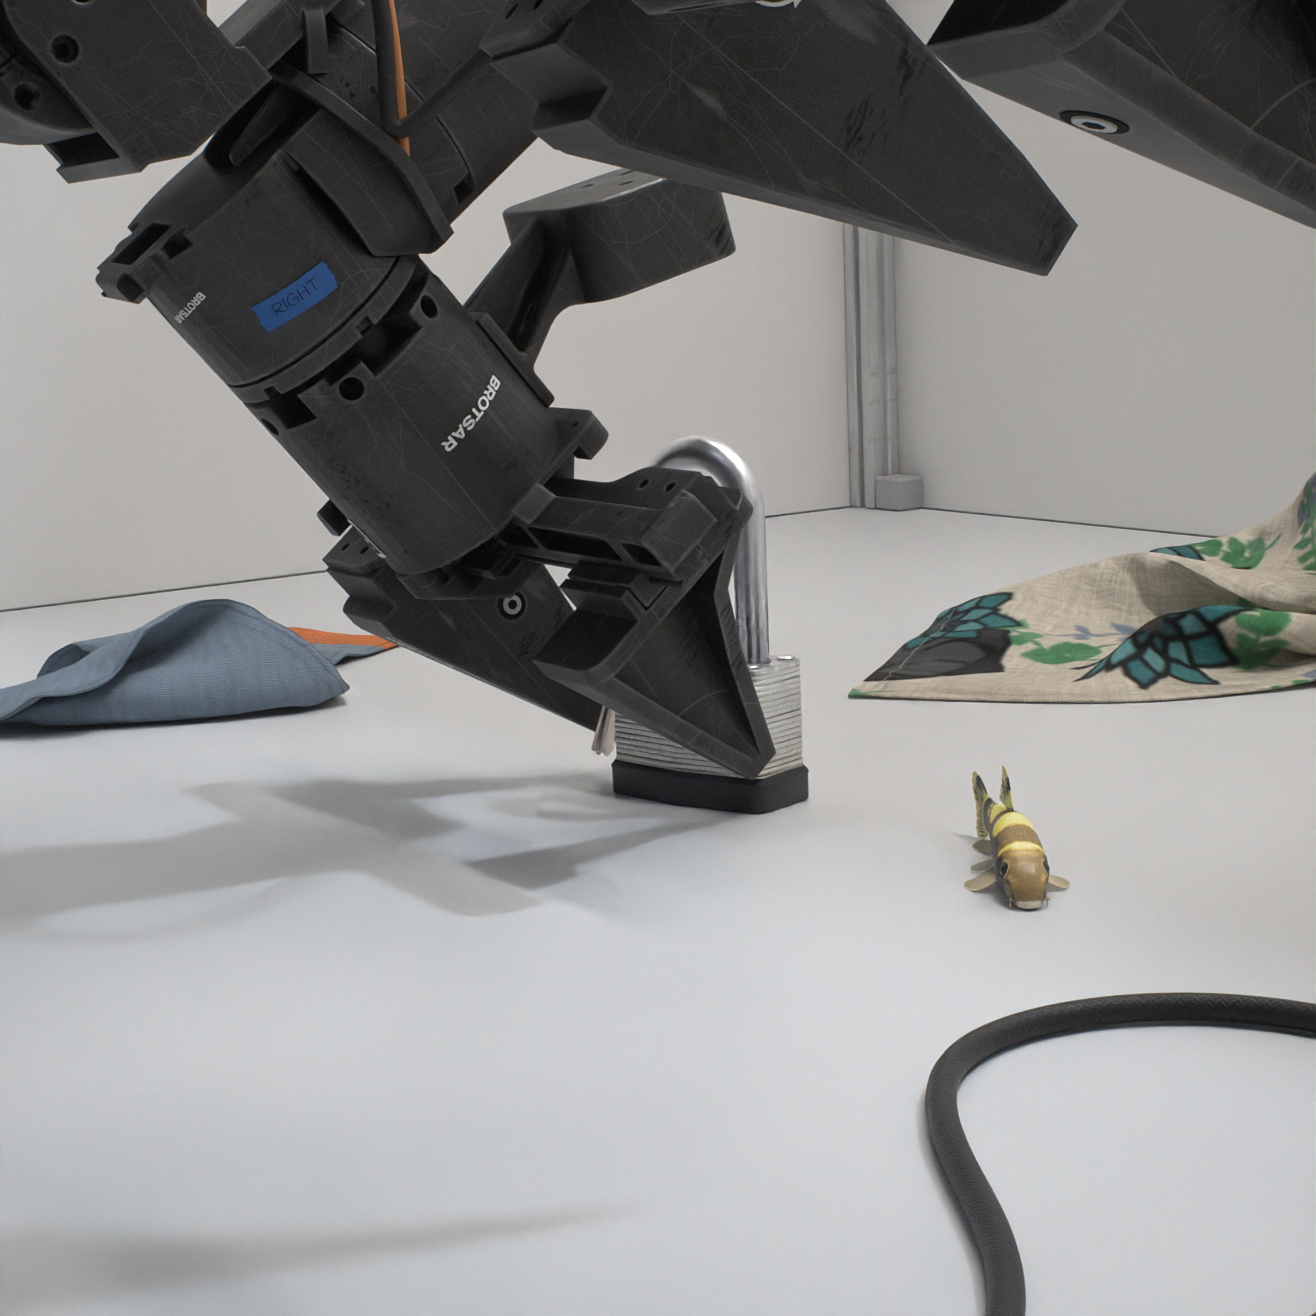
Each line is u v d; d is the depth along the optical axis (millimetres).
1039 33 265
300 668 819
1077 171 1221
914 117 391
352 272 581
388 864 618
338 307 581
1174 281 1179
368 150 575
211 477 1138
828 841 624
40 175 1074
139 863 629
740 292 1303
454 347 601
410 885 597
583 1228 387
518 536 635
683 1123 430
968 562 1125
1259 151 300
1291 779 672
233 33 582
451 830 651
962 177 394
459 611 685
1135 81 277
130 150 545
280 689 815
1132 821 633
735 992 503
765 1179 404
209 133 552
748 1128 427
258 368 587
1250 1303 351
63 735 800
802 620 977
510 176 1213
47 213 1078
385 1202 400
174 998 514
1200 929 535
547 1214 393
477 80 584
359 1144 426
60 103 545
